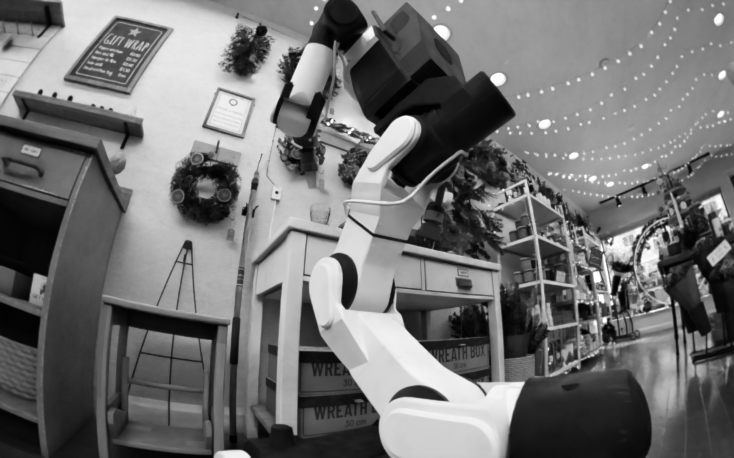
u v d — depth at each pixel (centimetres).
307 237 79.8
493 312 116.0
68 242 50.0
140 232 96.1
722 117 167.6
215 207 111.0
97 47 97.8
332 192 154.5
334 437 54.1
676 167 288.7
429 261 102.5
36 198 44.1
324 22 62.6
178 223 106.4
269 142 143.1
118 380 61.7
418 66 58.6
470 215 185.1
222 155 124.8
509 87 224.7
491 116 48.0
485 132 51.1
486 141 250.4
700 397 45.4
